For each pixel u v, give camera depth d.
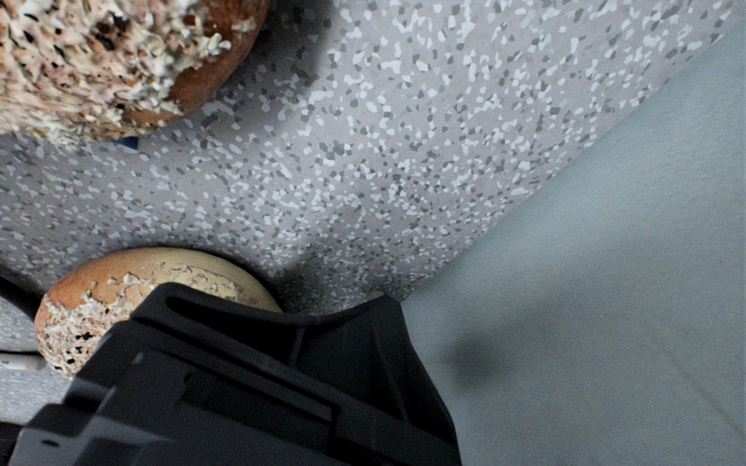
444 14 0.084
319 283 0.155
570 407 0.097
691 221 0.092
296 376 0.067
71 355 0.112
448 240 0.142
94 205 0.114
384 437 0.073
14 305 0.137
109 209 0.116
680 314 0.085
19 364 0.169
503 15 0.085
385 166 0.114
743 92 0.095
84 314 0.105
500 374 0.121
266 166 0.110
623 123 0.123
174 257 0.118
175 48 0.055
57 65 0.051
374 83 0.094
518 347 0.119
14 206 0.112
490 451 0.112
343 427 0.067
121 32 0.050
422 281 0.161
